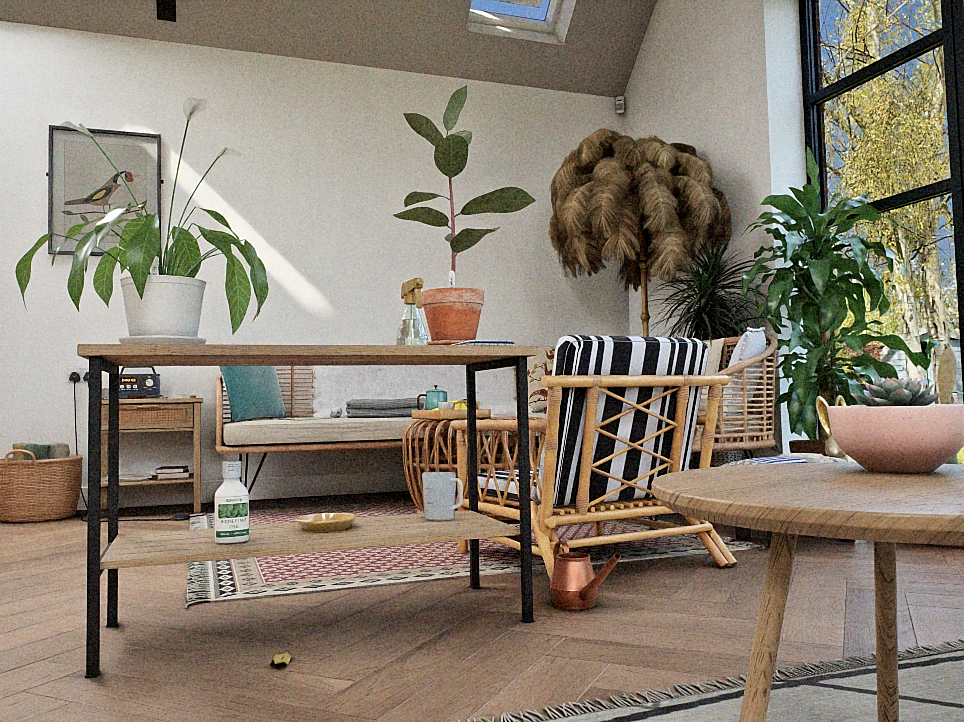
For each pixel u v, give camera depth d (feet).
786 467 3.293
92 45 14.365
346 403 13.919
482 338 16.558
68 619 6.563
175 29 14.703
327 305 15.508
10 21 13.933
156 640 5.914
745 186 14.014
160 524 11.878
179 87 14.829
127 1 14.192
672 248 13.550
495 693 4.692
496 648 5.550
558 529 10.493
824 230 12.285
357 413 13.256
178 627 6.253
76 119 14.198
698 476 2.992
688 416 8.236
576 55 17.086
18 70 13.933
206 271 14.785
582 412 7.604
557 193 14.202
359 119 15.961
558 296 17.214
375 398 15.213
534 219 17.136
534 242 17.102
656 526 8.948
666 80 16.379
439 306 6.735
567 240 14.608
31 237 13.837
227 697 4.719
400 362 6.865
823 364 11.904
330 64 15.830
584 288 17.441
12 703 4.695
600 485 7.918
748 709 2.527
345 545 5.792
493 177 16.872
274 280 15.195
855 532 2.027
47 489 12.467
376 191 15.986
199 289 6.099
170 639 5.932
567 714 4.355
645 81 17.148
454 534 6.077
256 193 15.183
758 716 2.514
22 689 4.928
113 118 14.407
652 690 4.649
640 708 4.374
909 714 4.215
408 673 5.073
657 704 4.426
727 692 4.584
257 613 6.628
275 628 6.167
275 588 7.424
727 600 6.730
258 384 13.983
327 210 15.625
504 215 16.903
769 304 11.702
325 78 15.778
